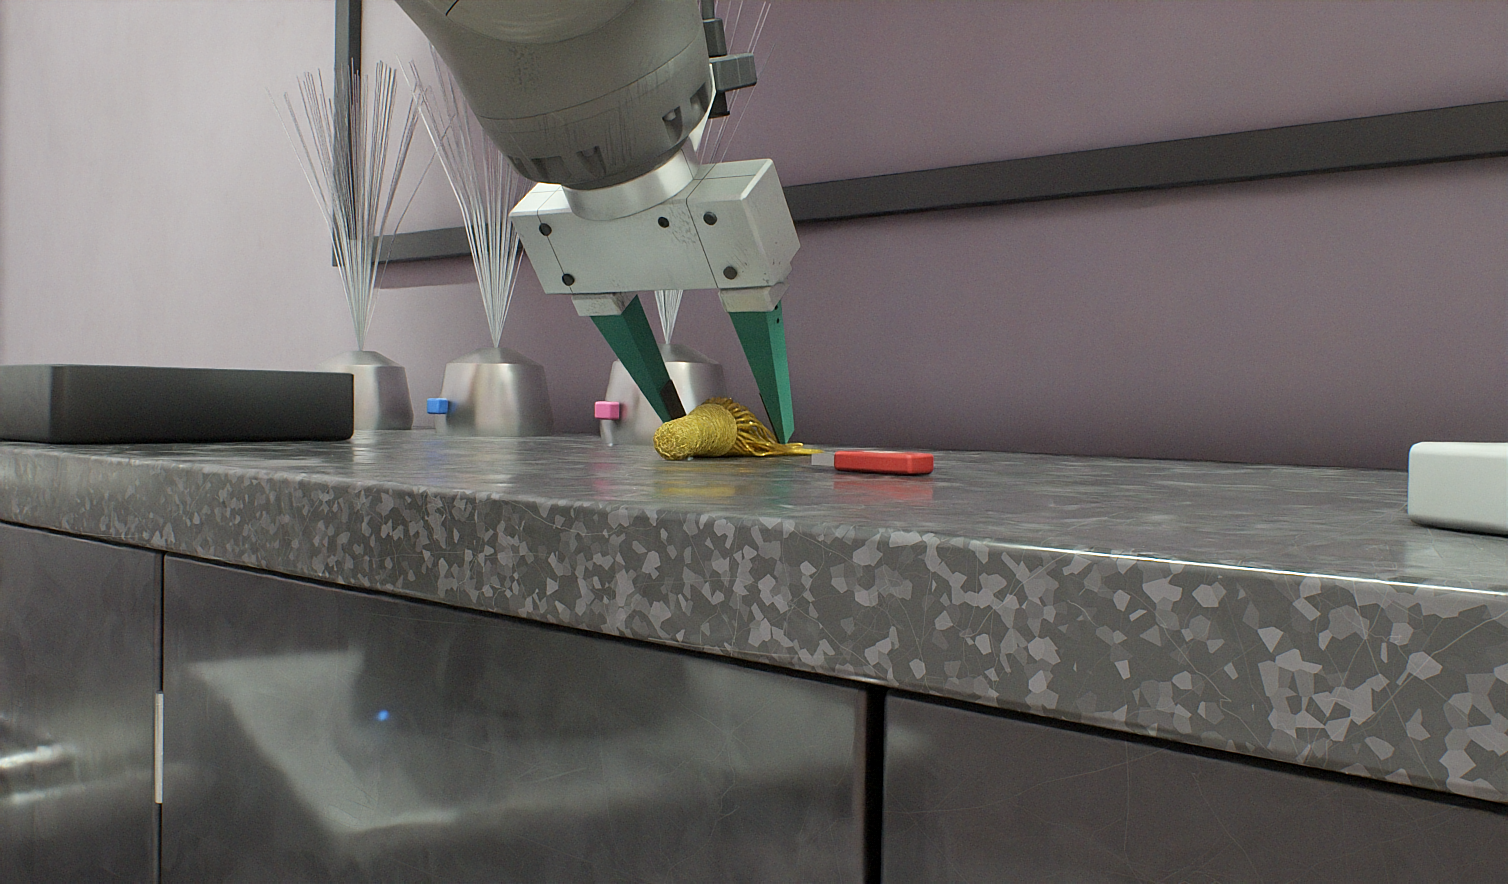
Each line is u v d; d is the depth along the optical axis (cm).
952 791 28.3
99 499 53.9
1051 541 26.3
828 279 86.5
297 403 73.5
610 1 45.6
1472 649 20.8
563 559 35.1
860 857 30.0
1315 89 66.2
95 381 65.1
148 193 150.7
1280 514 34.2
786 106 88.8
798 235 88.1
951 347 80.3
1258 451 68.1
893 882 29.3
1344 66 65.3
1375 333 64.4
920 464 49.4
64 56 165.9
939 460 63.4
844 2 85.5
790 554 30.0
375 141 103.5
